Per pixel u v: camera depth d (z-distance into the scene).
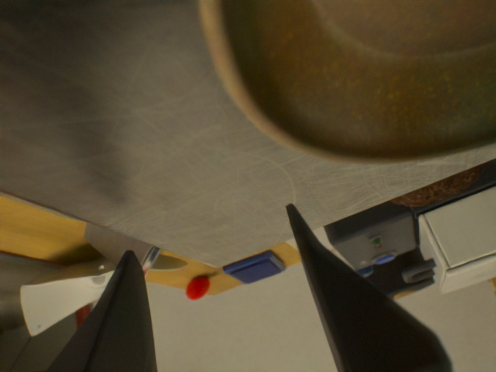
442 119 0.127
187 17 0.091
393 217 0.403
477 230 0.376
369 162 0.117
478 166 0.285
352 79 0.109
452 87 0.125
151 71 0.102
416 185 0.229
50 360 1.502
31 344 1.548
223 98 0.118
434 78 0.123
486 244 0.370
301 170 0.173
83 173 0.131
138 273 0.167
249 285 1.350
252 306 1.326
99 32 0.088
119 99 0.107
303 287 1.293
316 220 0.233
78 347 0.128
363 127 0.115
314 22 0.093
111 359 0.132
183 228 0.191
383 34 0.106
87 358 0.124
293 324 1.269
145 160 0.134
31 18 0.081
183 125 0.124
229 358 1.300
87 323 0.137
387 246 0.485
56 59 0.091
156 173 0.143
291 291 1.301
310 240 0.140
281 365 1.245
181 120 0.122
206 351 1.330
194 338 1.355
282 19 0.084
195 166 0.146
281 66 0.089
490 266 0.394
